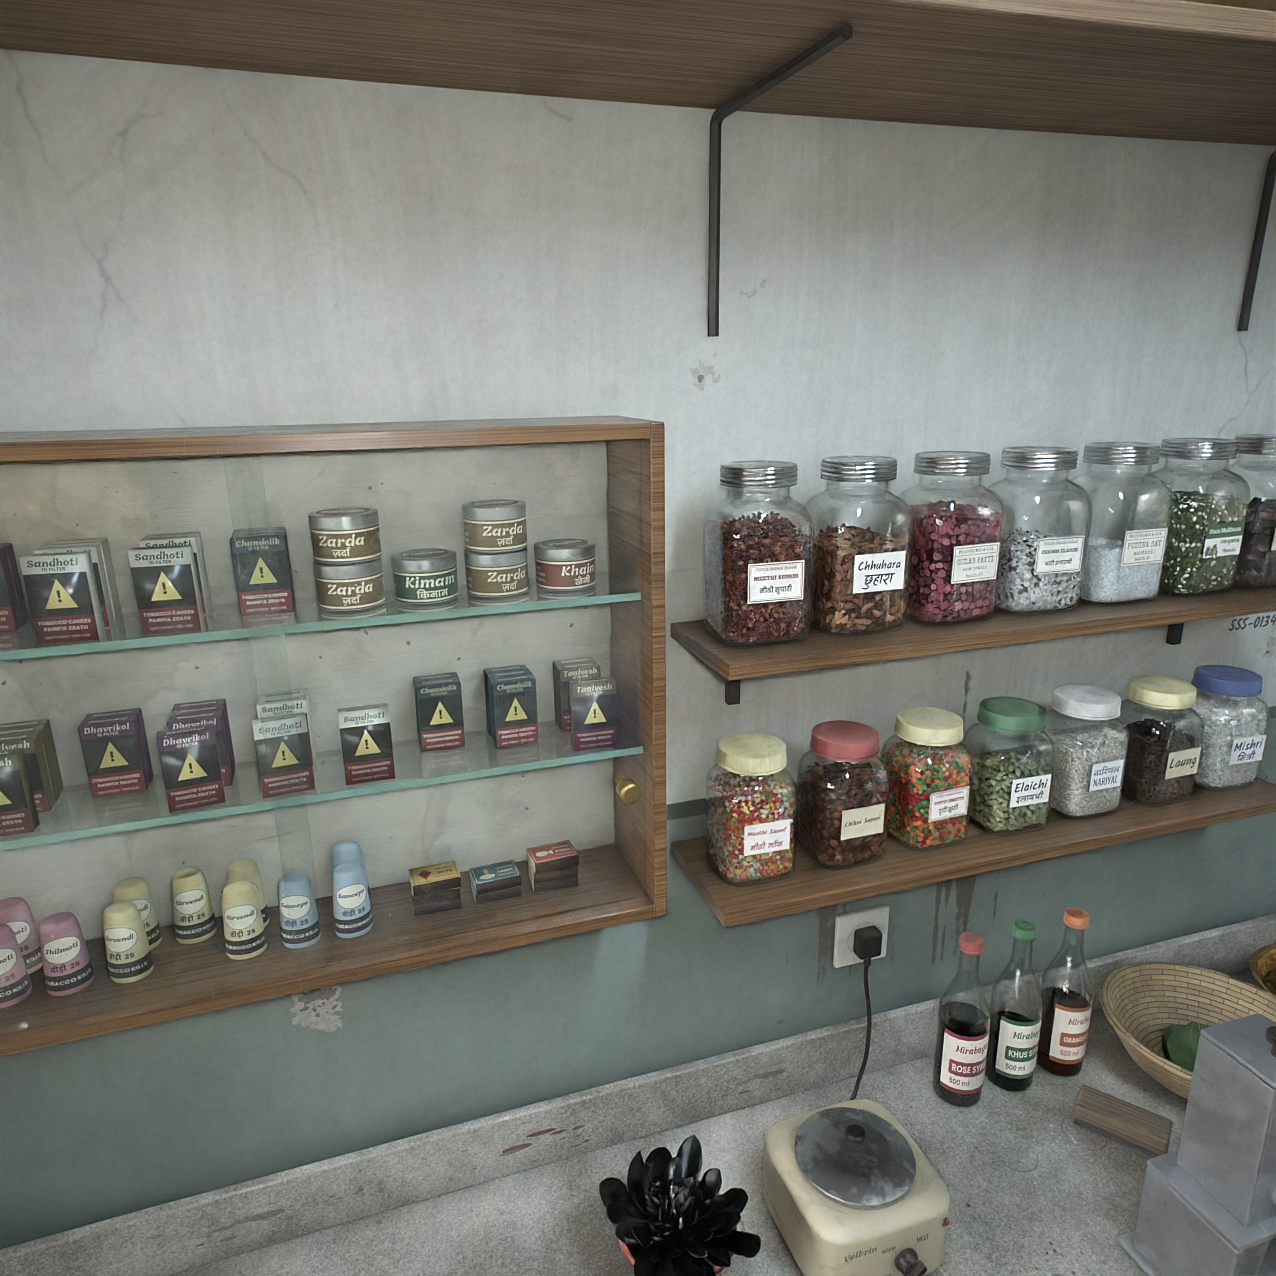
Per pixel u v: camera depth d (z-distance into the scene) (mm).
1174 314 1185
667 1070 1227
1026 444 1168
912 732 1097
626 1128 1219
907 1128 1242
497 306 919
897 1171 1040
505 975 1137
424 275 890
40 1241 1008
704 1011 1254
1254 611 1131
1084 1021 1297
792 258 1003
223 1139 1074
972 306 1089
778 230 990
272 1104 1082
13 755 790
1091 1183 1159
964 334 1096
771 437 1053
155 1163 1055
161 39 723
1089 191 1097
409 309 894
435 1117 1161
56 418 827
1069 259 1114
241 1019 1041
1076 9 711
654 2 659
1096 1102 1239
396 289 886
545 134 891
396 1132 1148
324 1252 1083
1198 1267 985
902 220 1032
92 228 798
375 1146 1117
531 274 922
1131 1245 1071
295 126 824
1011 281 1097
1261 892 1569
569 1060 1204
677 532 1048
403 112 848
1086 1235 1091
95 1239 1018
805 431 1065
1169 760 1199
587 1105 1187
